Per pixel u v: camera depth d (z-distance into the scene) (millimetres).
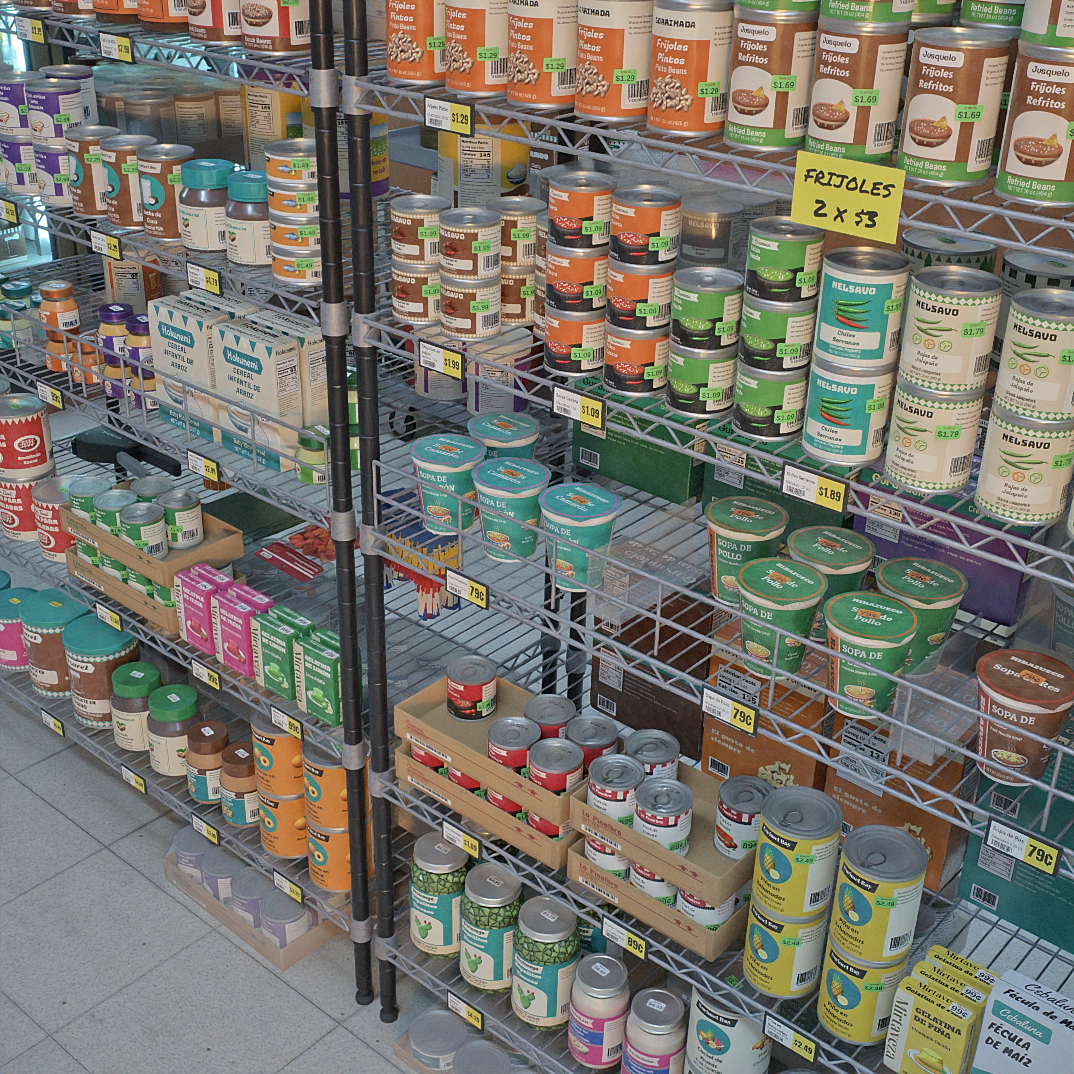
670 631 1936
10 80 2001
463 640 3151
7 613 2631
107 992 2208
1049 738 1300
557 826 1774
